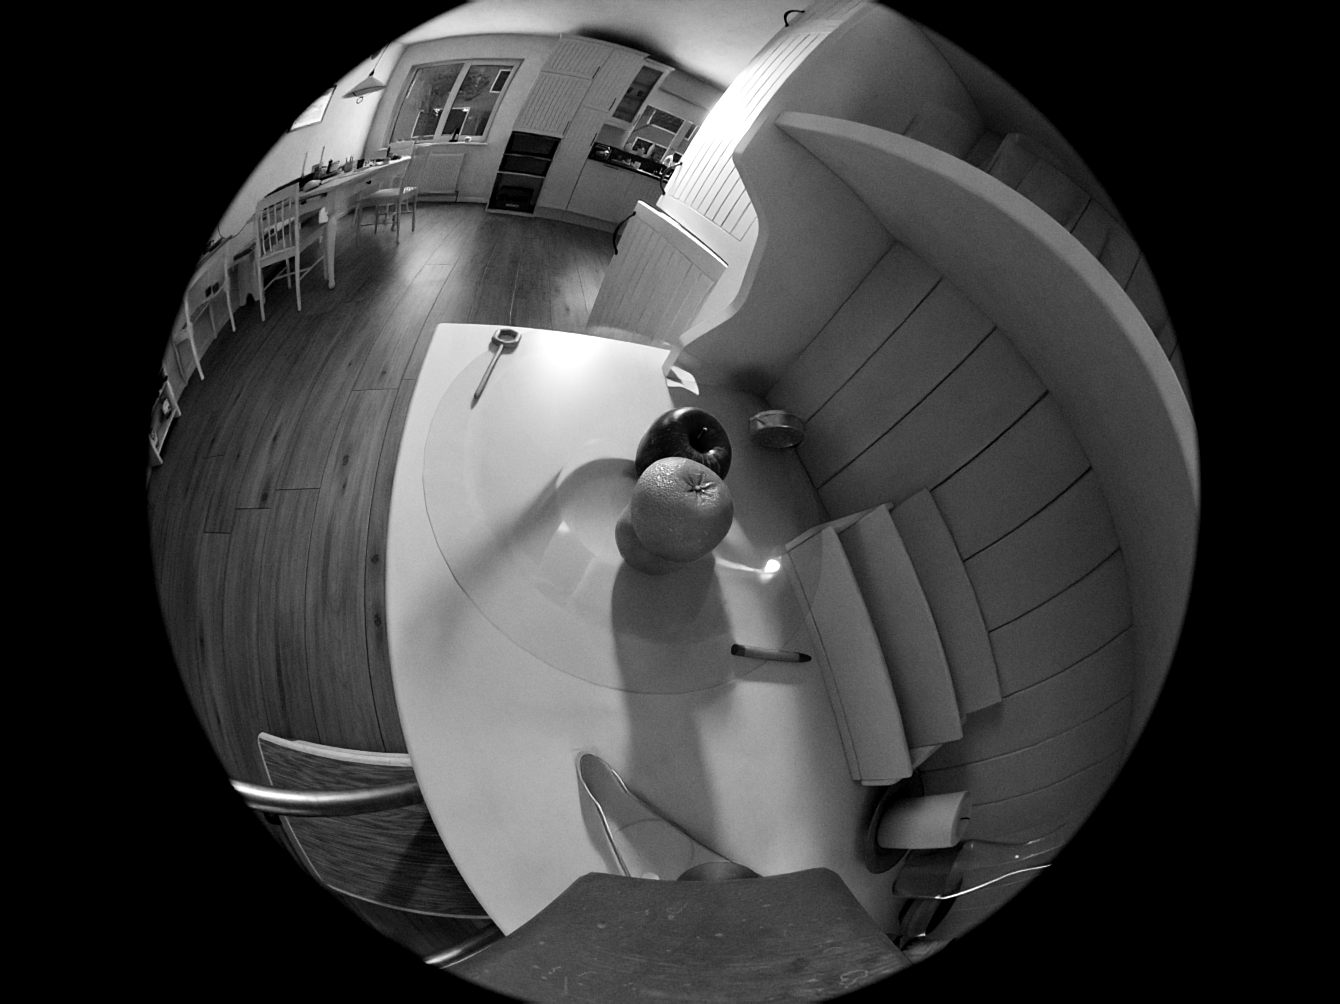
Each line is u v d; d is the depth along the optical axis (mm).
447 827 87
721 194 576
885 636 264
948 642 240
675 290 740
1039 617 161
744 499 349
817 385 414
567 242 2505
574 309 1831
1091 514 118
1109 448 70
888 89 79
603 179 2521
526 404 285
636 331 907
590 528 250
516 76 1102
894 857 138
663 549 182
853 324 352
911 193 118
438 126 1309
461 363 273
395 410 953
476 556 197
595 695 184
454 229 1903
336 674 461
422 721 122
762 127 150
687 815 154
